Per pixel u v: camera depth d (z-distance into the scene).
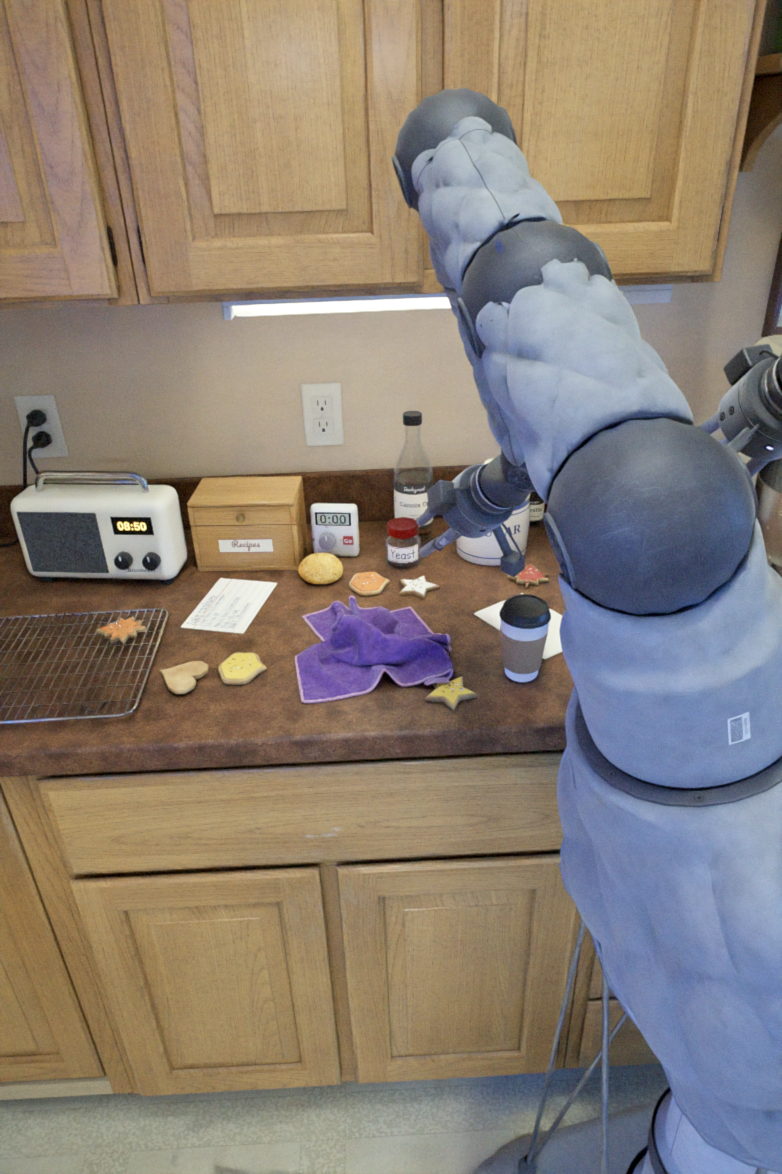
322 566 1.293
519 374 0.497
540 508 1.441
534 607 1.021
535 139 0.937
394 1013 1.291
